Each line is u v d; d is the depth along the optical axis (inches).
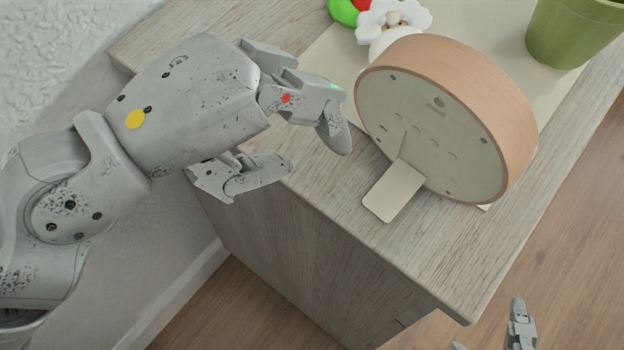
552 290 49.67
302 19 21.06
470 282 15.98
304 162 17.91
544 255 51.32
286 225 23.82
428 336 47.47
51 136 9.87
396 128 15.53
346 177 17.65
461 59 12.52
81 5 18.67
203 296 48.91
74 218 9.33
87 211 9.41
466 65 12.42
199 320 47.86
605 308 48.95
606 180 55.39
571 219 53.20
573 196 54.44
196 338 47.10
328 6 20.08
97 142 9.28
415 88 13.10
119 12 20.37
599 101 19.30
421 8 19.28
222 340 47.04
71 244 10.01
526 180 17.69
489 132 12.18
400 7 19.22
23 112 19.42
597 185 55.10
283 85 10.44
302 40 20.53
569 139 18.50
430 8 21.27
